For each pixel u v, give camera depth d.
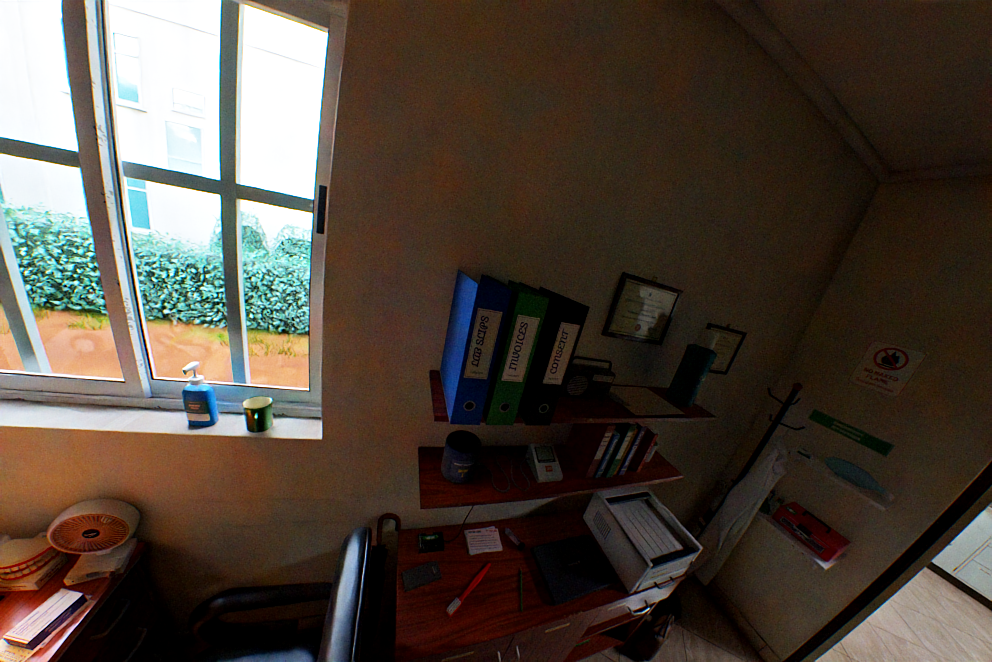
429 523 1.143
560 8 0.613
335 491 0.945
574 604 0.956
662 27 0.691
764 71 0.826
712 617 1.613
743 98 0.842
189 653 0.978
